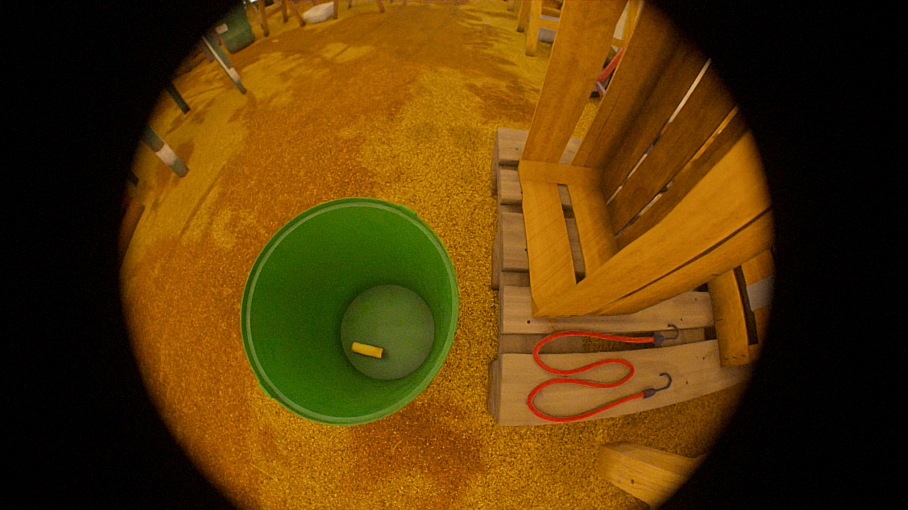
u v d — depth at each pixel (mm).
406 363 487
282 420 426
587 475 380
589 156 444
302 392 269
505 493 377
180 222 636
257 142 775
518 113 806
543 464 400
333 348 457
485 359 493
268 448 396
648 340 355
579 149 432
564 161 522
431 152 719
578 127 790
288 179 688
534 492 374
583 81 305
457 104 821
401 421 442
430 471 400
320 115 816
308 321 404
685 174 252
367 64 979
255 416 423
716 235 128
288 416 431
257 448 392
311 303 415
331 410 252
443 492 380
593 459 395
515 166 540
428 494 378
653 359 348
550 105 355
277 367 275
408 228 346
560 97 338
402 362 487
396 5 1477
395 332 512
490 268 573
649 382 332
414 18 1284
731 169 74
